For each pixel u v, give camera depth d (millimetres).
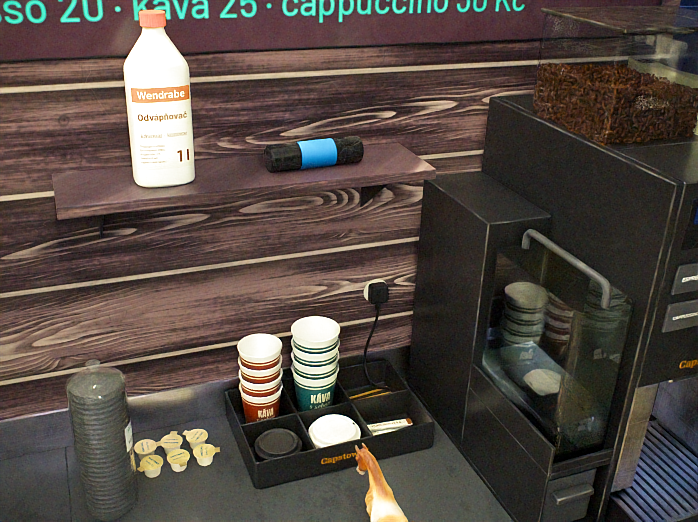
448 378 1411
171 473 1334
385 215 1438
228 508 1264
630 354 1113
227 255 1351
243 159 1268
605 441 1194
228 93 1229
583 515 1249
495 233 1219
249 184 1164
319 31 1236
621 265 1106
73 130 1165
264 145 1290
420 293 1476
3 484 1295
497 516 1268
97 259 1266
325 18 1230
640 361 1110
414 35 1300
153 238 1286
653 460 1316
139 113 1082
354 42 1265
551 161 1229
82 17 1098
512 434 1222
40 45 1093
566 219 1213
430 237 1403
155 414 1428
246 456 1332
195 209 1292
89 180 1157
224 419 1474
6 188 1164
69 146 1172
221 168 1225
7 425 1326
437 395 1465
